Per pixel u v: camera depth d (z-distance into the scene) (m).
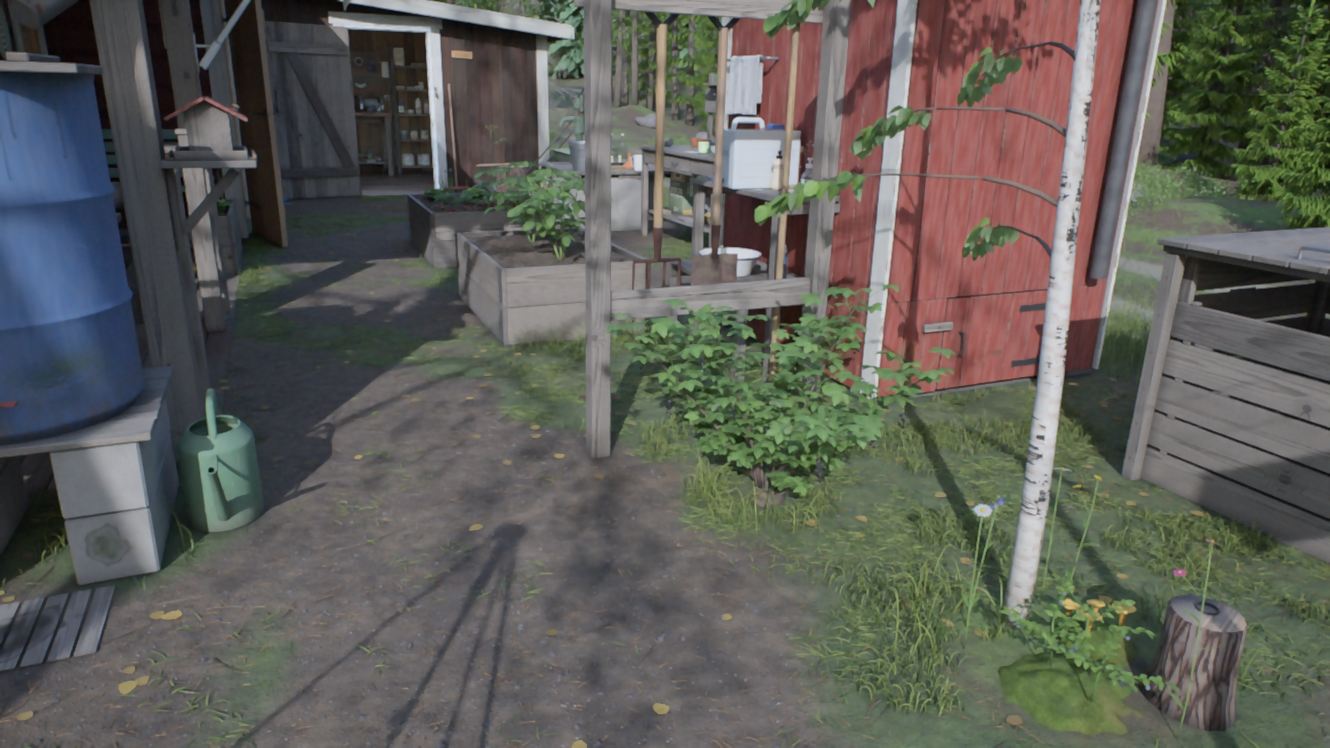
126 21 2.540
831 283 3.936
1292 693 1.981
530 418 3.503
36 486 2.810
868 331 3.684
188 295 3.308
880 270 3.567
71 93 2.093
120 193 2.677
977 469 3.131
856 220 3.712
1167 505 2.896
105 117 6.724
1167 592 2.369
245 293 5.445
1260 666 2.060
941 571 2.444
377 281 5.880
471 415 3.523
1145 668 2.058
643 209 7.936
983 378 3.974
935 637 2.144
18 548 2.443
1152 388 2.967
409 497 2.803
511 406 3.625
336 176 10.058
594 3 2.662
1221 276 2.986
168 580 2.308
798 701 1.904
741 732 1.815
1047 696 1.905
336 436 3.268
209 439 2.497
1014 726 1.854
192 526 2.569
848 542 2.591
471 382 3.916
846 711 1.880
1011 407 3.772
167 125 6.907
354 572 2.366
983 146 3.581
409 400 3.666
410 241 7.376
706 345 2.515
